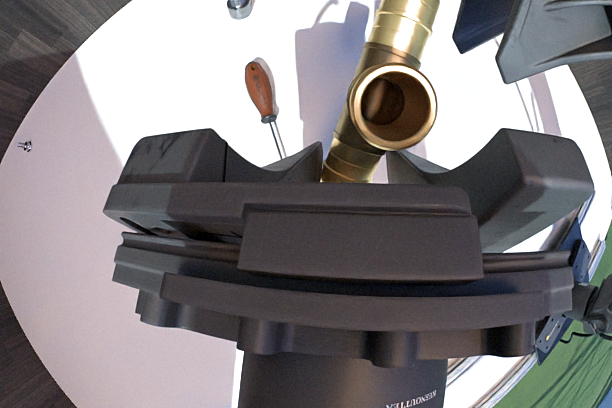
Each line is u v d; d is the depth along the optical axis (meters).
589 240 0.301
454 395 0.284
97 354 0.258
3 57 0.122
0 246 0.245
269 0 0.273
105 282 0.261
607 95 0.230
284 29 0.273
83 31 0.239
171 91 0.267
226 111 0.270
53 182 0.256
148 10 0.264
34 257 0.253
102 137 0.262
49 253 0.255
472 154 0.284
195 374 0.266
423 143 0.281
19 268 0.249
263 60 0.272
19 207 0.251
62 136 0.257
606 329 0.135
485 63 0.288
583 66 0.259
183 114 0.267
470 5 0.088
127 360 0.261
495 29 0.093
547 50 0.054
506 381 0.281
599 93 0.252
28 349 0.232
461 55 0.285
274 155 0.272
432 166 0.083
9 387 0.112
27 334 0.247
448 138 0.283
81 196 0.260
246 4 0.251
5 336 0.185
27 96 0.227
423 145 0.281
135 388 0.261
